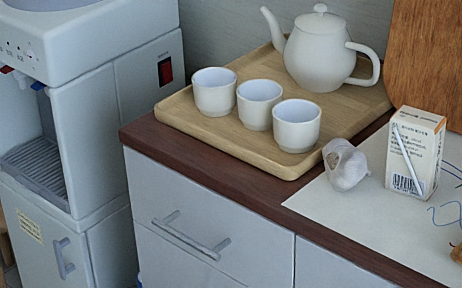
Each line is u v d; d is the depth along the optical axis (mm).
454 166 1051
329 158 1009
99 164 1543
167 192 1147
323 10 1173
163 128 1163
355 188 1022
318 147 1094
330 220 971
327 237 950
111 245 1651
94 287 1659
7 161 1700
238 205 1046
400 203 991
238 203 1043
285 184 1037
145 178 1172
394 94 1145
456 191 1006
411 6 1104
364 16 1327
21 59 1427
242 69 1289
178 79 1631
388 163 994
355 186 1026
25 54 1410
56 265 1715
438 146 957
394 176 999
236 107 1191
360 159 992
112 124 1533
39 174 1655
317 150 1059
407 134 957
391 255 911
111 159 1564
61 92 1407
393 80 1141
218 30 1594
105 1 1439
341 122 1145
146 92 1573
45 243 1705
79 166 1504
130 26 1478
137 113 1575
